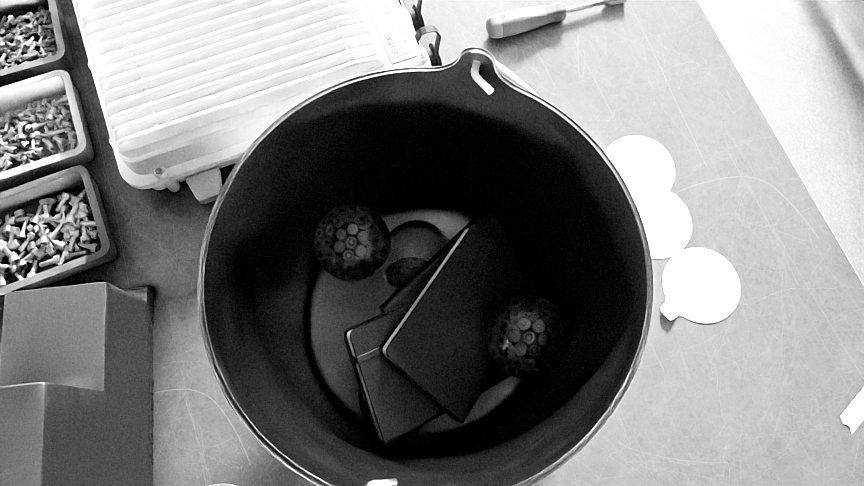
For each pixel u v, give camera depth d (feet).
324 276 2.310
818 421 2.199
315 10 2.301
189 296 2.300
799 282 2.338
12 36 2.552
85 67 2.559
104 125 2.488
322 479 1.447
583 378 1.736
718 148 2.488
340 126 1.852
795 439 2.181
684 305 2.306
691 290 2.322
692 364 2.250
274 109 2.208
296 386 1.935
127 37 2.226
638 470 2.148
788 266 2.355
